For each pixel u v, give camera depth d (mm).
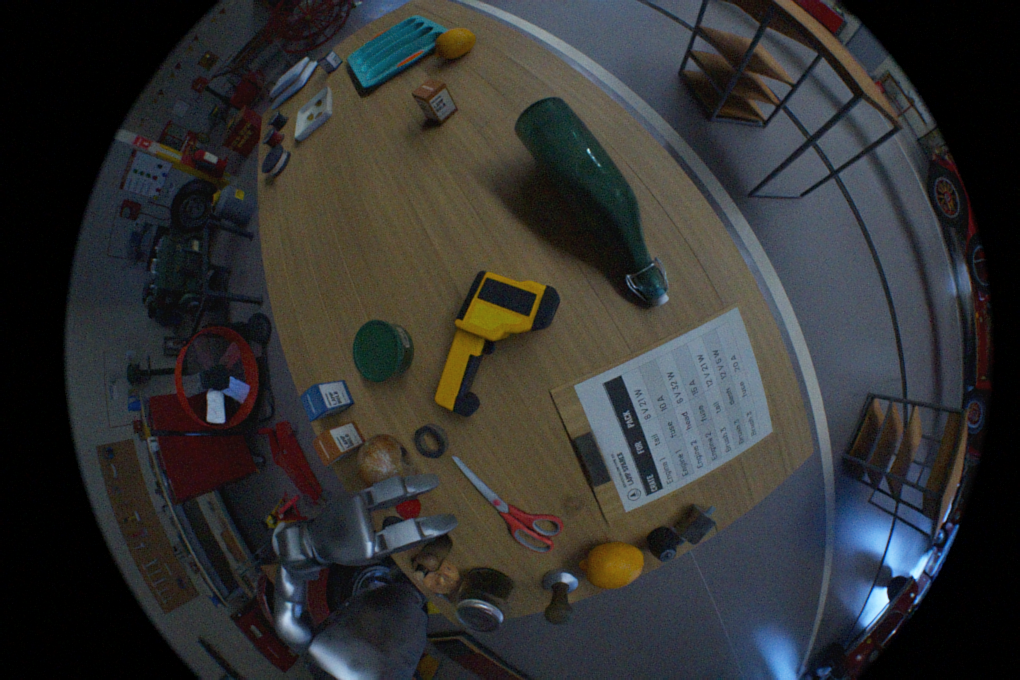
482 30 386
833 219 984
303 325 432
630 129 354
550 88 370
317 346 427
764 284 1092
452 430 394
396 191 405
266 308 1485
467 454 391
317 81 457
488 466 387
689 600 1132
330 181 427
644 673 1148
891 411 700
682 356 348
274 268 448
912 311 802
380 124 413
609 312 365
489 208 384
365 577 1067
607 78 1170
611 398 361
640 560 312
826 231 1003
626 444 359
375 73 410
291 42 1807
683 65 1002
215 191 1356
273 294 448
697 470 345
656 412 353
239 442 1309
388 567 1208
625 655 1176
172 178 765
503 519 386
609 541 366
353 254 415
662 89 1127
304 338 432
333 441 349
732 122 1065
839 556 917
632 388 357
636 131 353
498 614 305
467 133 388
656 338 357
